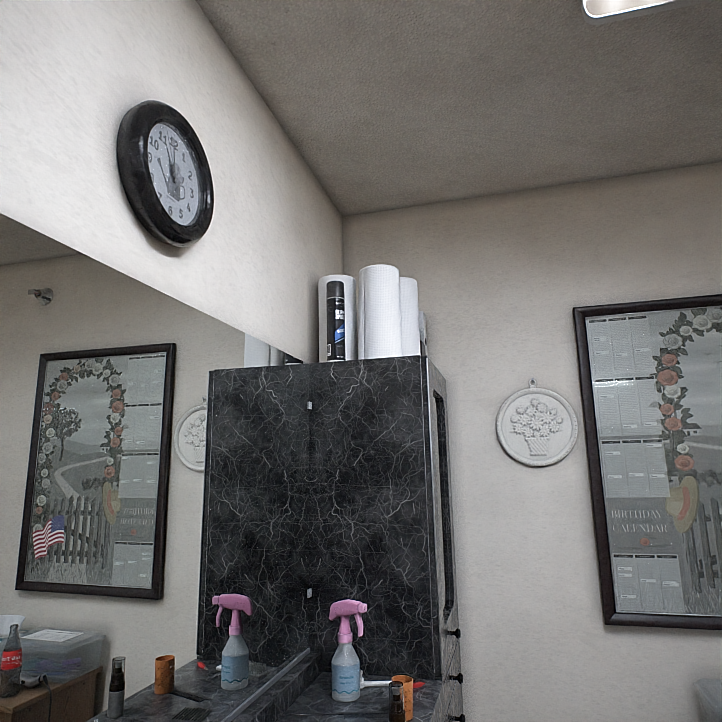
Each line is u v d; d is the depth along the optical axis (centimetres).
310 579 146.0
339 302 159.2
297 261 160.6
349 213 209.0
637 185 184.7
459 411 187.0
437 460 183.7
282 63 131.7
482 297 191.8
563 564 170.3
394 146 166.4
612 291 180.8
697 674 156.3
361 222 209.3
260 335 132.5
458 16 119.2
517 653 169.3
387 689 128.4
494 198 197.1
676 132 162.5
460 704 164.2
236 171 126.4
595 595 166.5
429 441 144.4
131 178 85.7
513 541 175.3
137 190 86.3
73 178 77.0
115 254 84.3
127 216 87.7
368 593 141.4
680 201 180.1
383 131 159.0
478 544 177.9
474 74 136.8
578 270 184.8
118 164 86.1
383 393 149.8
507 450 179.1
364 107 148.3
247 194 131.1
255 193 135.6
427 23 120.9
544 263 188.3
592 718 161.1
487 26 122.0
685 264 176.3
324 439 151.9
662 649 159.6
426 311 196.3
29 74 70.9
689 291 174.6
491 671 170.3
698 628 155.5
